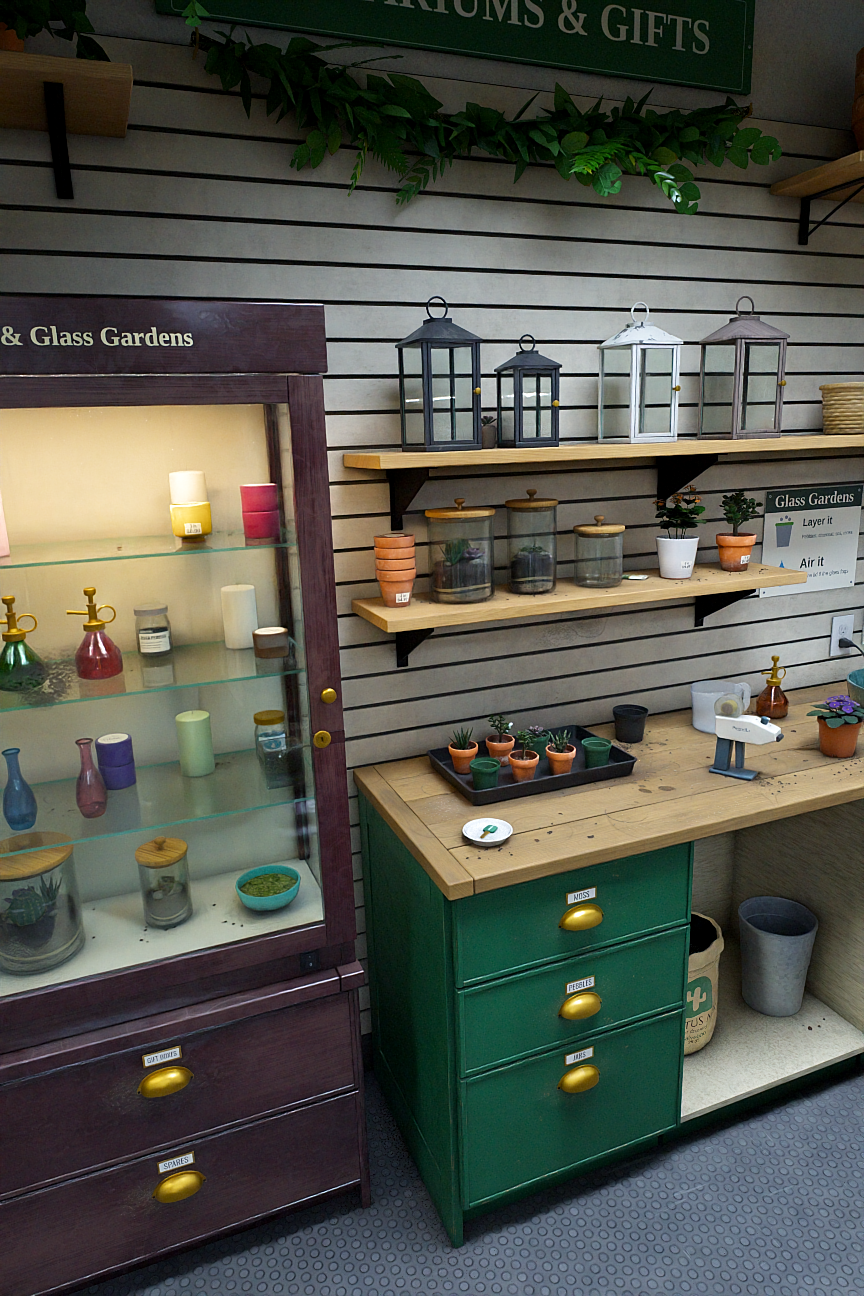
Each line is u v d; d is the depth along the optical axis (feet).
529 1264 5.671
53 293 5.261
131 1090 5.168
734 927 8.573
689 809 5.813
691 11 6.426
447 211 6.052
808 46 6.916
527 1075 5.611
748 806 5.827
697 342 7.088
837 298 7.494
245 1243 5.888
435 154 5.663
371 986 7.091
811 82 6.999
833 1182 6.205
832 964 7.395
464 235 6.138
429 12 5.732
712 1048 7.049
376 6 5.602
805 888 7.589
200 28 5.296
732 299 7.093
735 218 6.938
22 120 4.866
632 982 5.782
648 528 7.279
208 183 5.444
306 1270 5.682
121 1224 5.342
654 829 5.541
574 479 6.907
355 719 6.646
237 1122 5.482
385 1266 5.691
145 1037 5.085
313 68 5.323
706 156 6.643
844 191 6.960
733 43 6.612
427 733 6.912
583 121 5.813
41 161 5.087
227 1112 5.452
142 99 5.208
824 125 7.135
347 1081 5.747
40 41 4.953
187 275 5.516
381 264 5.977
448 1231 5.865
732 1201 6.081
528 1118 5.699
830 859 7.273
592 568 7.156
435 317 6.187
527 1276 5.591
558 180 6.307
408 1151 6.604
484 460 5.652
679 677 7.760
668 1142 6.604
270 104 5.294
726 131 6.336
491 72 6.018
